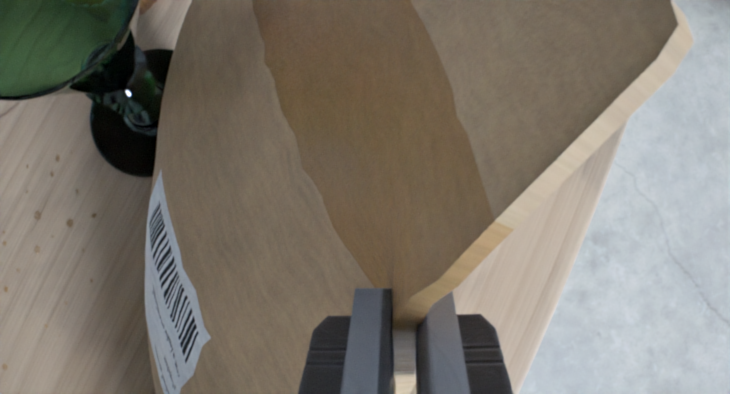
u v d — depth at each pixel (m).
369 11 0.143
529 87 0.086
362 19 0.145
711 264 1.186
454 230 0.089
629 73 0.071
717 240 1.196
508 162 0.084
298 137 0.154
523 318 0.282
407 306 0.093
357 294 0.106
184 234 0.198
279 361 0.154
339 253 0.135
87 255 0.287
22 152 0.298
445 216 0.092
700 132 1.245
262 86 0.177
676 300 1.171
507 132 0.086
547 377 1.140
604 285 1.177
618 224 1.203
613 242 1.195
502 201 0.082
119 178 0.295
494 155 0.087
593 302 1.170
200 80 0.216
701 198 1.215
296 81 0.162
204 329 0.183
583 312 1.166
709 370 1.141
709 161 1.231
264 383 0.159
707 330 1.158
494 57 0.095
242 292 0.168
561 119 0.078
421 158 0.104
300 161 0.151
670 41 0.068
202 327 0.184
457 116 0.099
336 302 0.137
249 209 0.169
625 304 1.169
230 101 0.191
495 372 0.089
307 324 0.146
